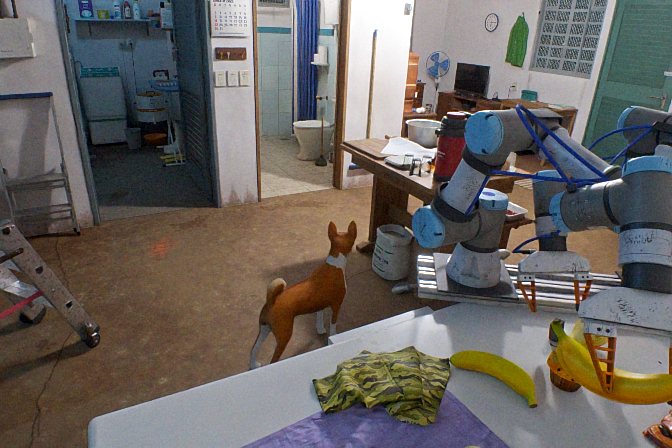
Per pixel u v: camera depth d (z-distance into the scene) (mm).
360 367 750
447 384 744
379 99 4110
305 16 5149
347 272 2851
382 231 2849
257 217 3608
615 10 4712
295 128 5065
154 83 4838
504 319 923
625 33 4691
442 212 846
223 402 689
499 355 817
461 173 795
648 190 497
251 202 3896
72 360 1991
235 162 3678
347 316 2413
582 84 5239
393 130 4328
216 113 3441
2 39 2531
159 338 2172
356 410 685
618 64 4812
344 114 3989
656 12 4356
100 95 5211
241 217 3595
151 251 2999
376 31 3793
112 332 2193
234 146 3619
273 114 6213
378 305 2521
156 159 5028
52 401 1760
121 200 3834
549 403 708
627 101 4797
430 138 2832
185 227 3377
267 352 2117
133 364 1993
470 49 6766
